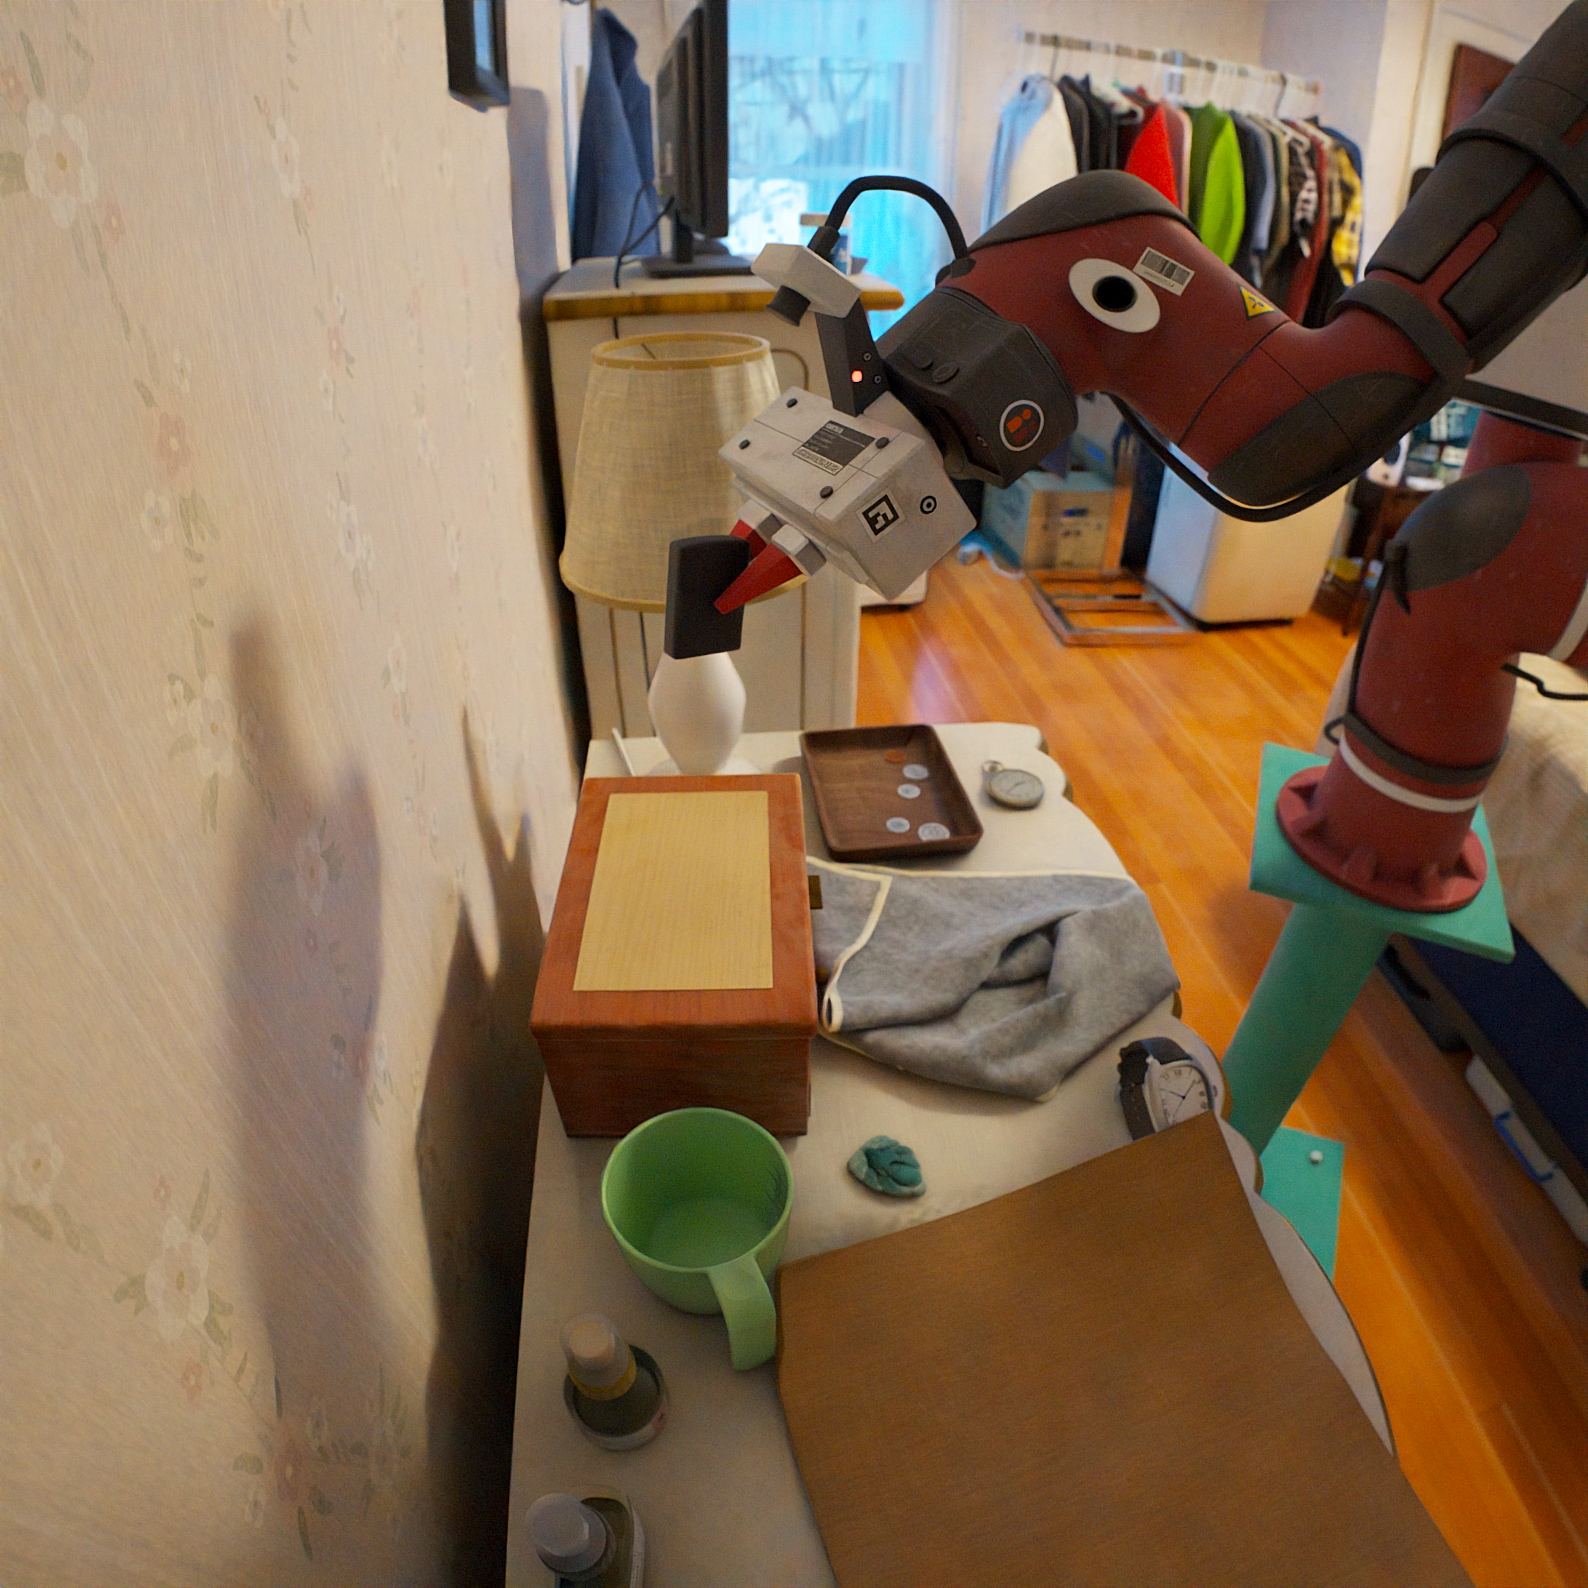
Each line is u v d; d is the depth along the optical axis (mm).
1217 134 1954
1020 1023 559
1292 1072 910
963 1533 334
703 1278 376
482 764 700
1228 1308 418
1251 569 2677
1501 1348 1016
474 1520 393
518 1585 312
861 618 2853
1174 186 1979
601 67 1367
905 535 386
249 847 294
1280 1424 365
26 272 165
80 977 189
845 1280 437
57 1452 139
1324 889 723
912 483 374
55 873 184
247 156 278
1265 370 366
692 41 850
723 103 883
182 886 245
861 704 2430
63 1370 150
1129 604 2922
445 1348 416
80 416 195
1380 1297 1109
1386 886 710
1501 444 552
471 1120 549
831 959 604
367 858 419
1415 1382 997
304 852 343
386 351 472
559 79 1334
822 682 1338
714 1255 449
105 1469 152
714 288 987
